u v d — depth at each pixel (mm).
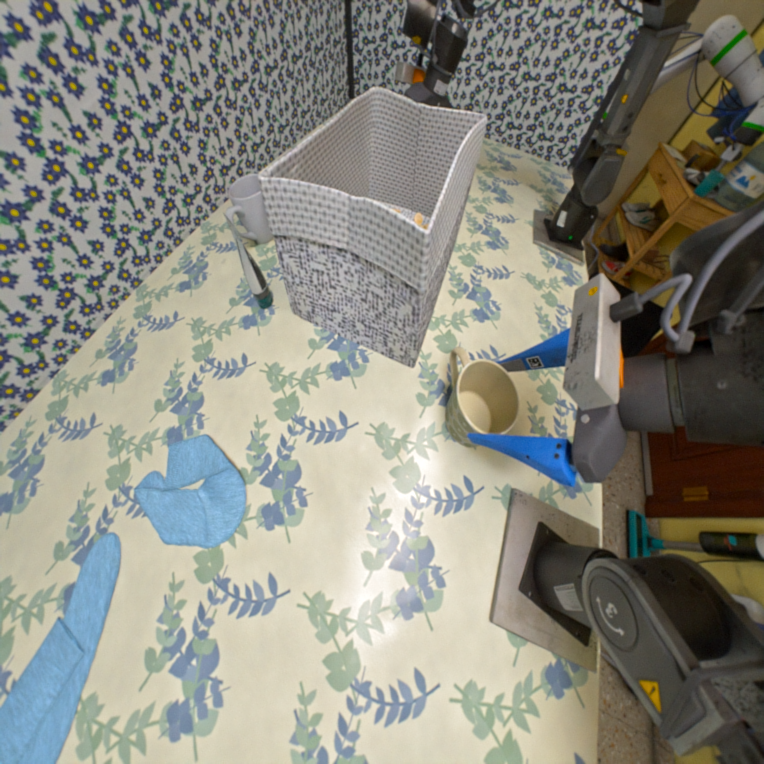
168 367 360
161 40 335
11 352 285
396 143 441
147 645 213
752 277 99
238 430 325
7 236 254
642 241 1527
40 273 294
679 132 1586
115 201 355
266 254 479
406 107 381
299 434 328
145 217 407
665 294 1381
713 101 1339
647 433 1238
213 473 285
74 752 171
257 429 327
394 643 232
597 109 615
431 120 379
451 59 348
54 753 168
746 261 101
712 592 130
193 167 461
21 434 295
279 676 214
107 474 283
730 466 812
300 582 253
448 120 371
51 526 250
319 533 277
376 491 302
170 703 195
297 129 701
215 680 207
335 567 262
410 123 398
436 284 322
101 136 311
